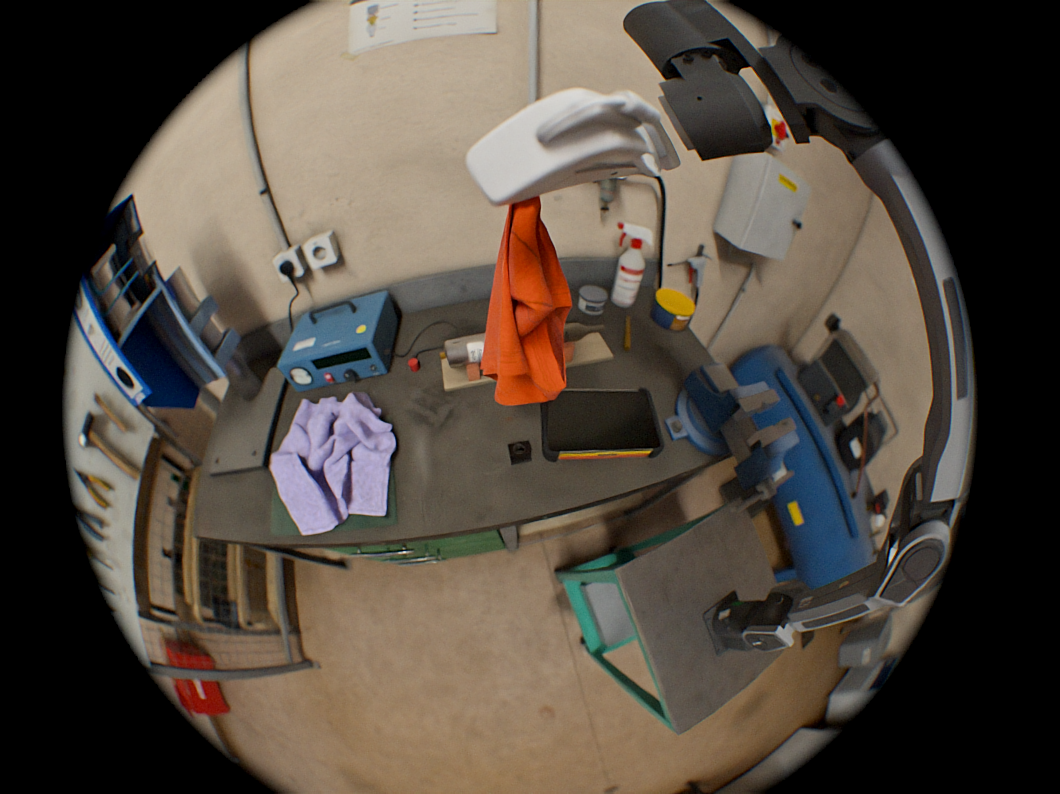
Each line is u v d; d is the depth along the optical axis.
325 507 0.377
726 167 0.467
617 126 0.073
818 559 0.609
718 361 1.361
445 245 0.617
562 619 0.976
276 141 0.234
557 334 0.336
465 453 0.496
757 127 0.050
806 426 0.813
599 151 0.077
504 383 0.371
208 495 0.395
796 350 1.411
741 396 0.388
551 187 0.125
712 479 1.314
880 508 0.389
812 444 0.773
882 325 0.587
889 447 0.612
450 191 0.502
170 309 0.209
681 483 0.784
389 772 0.369
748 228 0.522
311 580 0.991
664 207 0.558
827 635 0.552
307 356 0.495
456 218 0.564
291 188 0.351
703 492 1.276
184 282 0.240
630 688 0.398
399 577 1.063
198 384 0.368
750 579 0.331
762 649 0.176
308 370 0.524
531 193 0.118
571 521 1.061
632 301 0.730
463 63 0.240
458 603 1.014
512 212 0.218
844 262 0.741
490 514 0.435
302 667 0.638
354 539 0.398
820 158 0.285
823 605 0.111
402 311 0.720
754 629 0.193
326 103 0.221
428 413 0.542
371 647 0.847
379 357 0.552
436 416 0.538
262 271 0.476
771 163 0.325
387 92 0.258
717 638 0.278
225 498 0.402
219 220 0.294
